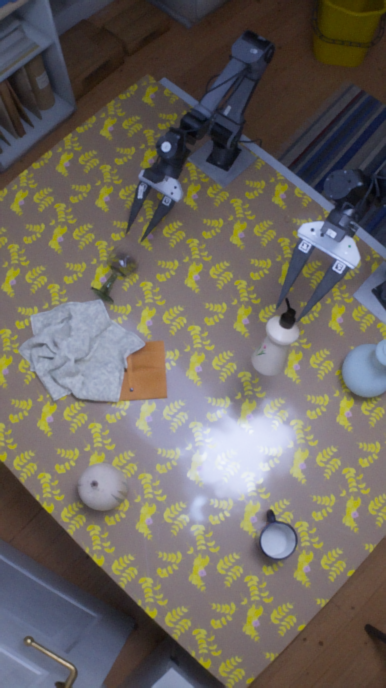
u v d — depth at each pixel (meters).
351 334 1.554
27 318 1.573
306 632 2.020
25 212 1.672
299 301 1.583
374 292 1.577
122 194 1.686
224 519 1.413
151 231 1.649
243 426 1.483
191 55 2.818
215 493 1.433
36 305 1.584
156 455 1.462
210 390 1.511
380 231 2.503
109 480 1.272
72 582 2.082
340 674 1.967
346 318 1.567
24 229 1.655
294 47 2.837
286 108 2.710
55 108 2.571
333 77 2.775
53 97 2.544
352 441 1.468
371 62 2.812
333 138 2.653
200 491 1.435
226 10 2.924
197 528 1.407
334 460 1.454
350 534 1.398
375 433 1.473
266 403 1.500
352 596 2.057
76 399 1.506
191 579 1.370
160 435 1.477
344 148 2.637
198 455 1.461
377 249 1.633
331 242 1.062
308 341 1.549
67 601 1.795
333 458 1.456
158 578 1.371
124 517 1.416
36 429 1.483
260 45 1.342
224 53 2.822
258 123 2.682
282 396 1.505
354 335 1.553
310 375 1.521
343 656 1.988
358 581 2.074
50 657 1.078
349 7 2.827
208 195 1.683
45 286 1.601
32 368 1.512
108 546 1.395
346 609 2.043
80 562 2.105
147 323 1.566
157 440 1.473
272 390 1.510
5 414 1.494
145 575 1.373
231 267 1.614
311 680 1.963
